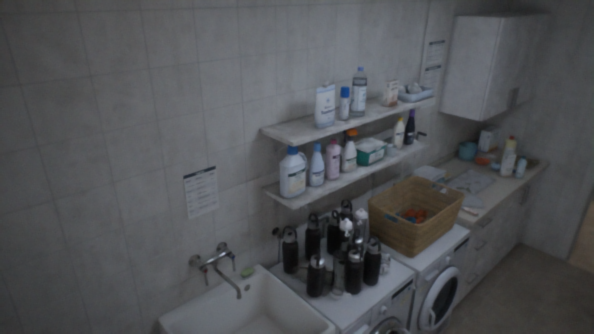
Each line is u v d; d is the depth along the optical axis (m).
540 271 3.392
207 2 1.476
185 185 1.660
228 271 2.003
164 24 1.394
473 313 2.950
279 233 2.113
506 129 3.593
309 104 2.021
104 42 1.281
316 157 1.923
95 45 1.266
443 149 3.276
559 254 3.529
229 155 1.773
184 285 1.834
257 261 2.130
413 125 2.465
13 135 1.192
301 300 1.877
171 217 1.669
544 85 3.267
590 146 3.141
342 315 1.830
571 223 3.385
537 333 2.782
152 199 1.579
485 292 3.155
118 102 1.371
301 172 1.855
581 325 2.851
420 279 2.146
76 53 1.237
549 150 3.372
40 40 1.164
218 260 1.931
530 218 3.648
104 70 1.308
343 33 2.027
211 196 1.773
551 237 3.554
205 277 1.766
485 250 2.955
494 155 3.472
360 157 2.198
